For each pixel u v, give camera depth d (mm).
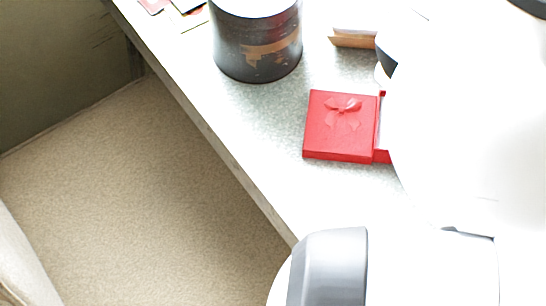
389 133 534
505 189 458
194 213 1335
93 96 1722
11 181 1353
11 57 1504
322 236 462
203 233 1315
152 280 1268
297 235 1013
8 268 859
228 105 1098
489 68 483
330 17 1119
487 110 457
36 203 1331
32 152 1379
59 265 1281
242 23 1016
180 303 1250
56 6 1479
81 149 1377
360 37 1103
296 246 471
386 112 556
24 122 1654
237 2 1017
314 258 447
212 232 1315
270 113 1092
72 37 1560
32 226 1313
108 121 1401
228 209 1334
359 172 1051
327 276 437
